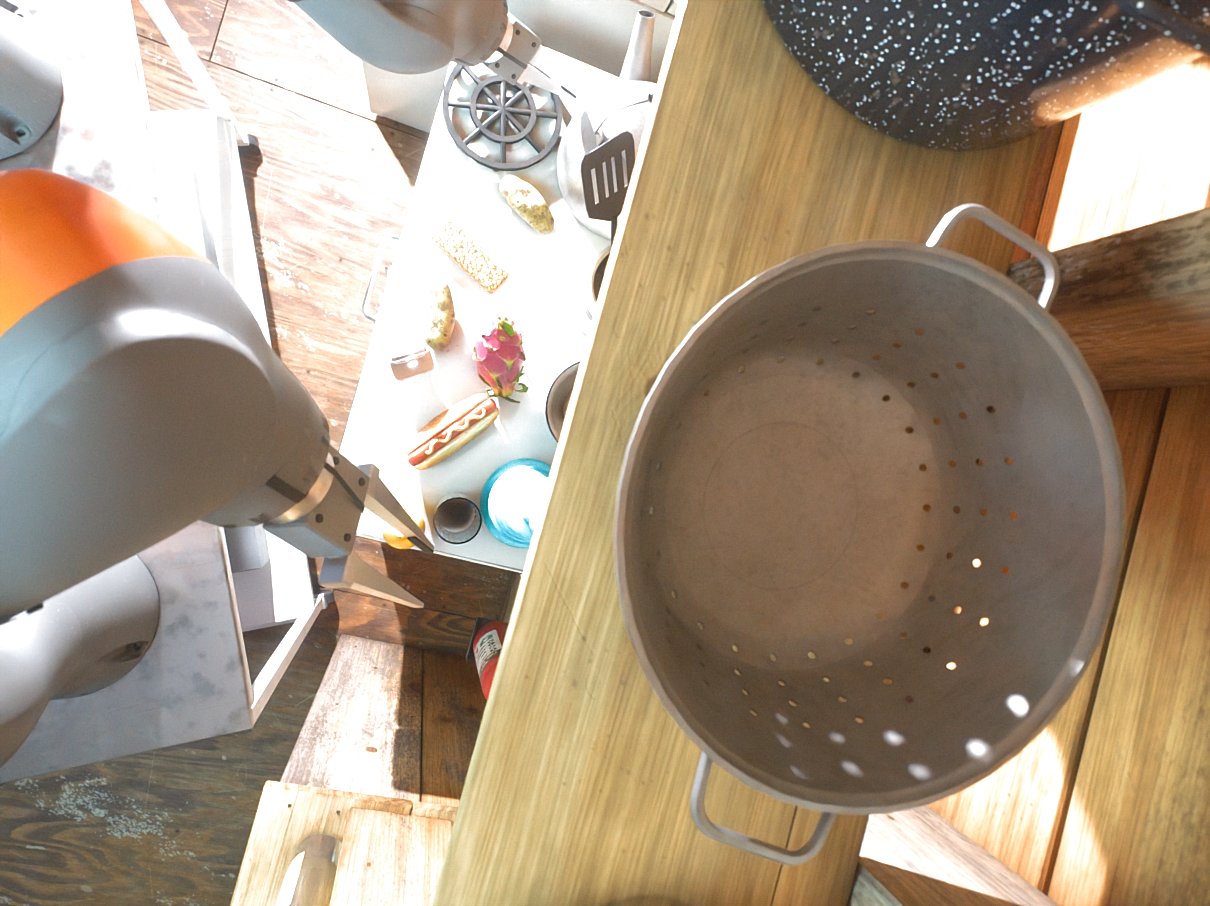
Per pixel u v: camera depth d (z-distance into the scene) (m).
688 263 0.418
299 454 0.418
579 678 0.410
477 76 1.071
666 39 1.246
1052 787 0.513
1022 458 0.381
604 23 1.248
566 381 1.108
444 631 1.983
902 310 0.359
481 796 0.399
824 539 0.427
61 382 0.282
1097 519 0.355
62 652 0.827
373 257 1.908
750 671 0.389
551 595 0.405
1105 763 0.484
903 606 0.418
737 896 0.438
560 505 0.404
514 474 1.068
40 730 1.012
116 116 1.011
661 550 0.388
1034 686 0.352
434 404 1.085
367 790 1.151
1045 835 0.508
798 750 0.340
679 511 0.398
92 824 1.788
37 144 0.989
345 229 1.889
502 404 1.109
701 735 0.300
